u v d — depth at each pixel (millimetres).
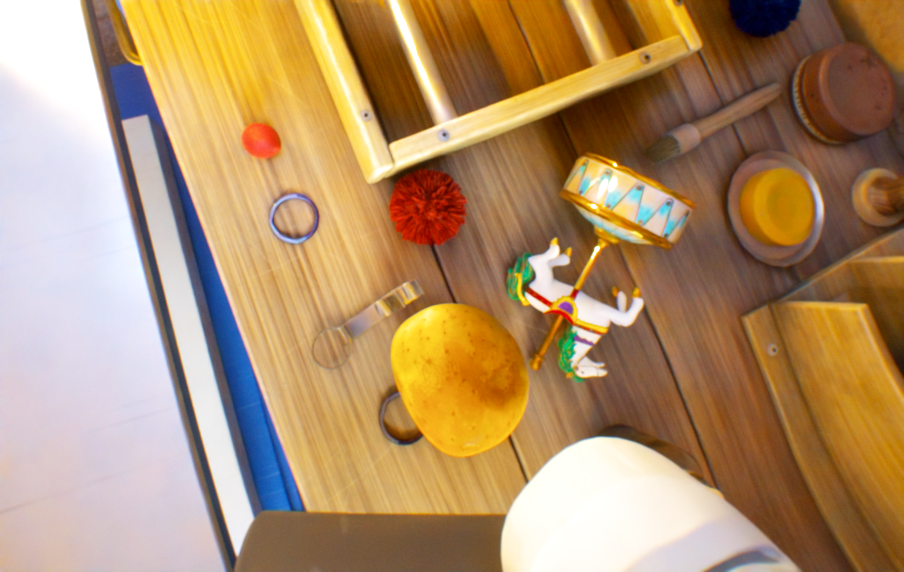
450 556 100
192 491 385
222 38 406
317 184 398
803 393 412
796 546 400
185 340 884
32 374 383
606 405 399
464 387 330
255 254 385
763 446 409
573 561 59
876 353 343
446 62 425
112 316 397
